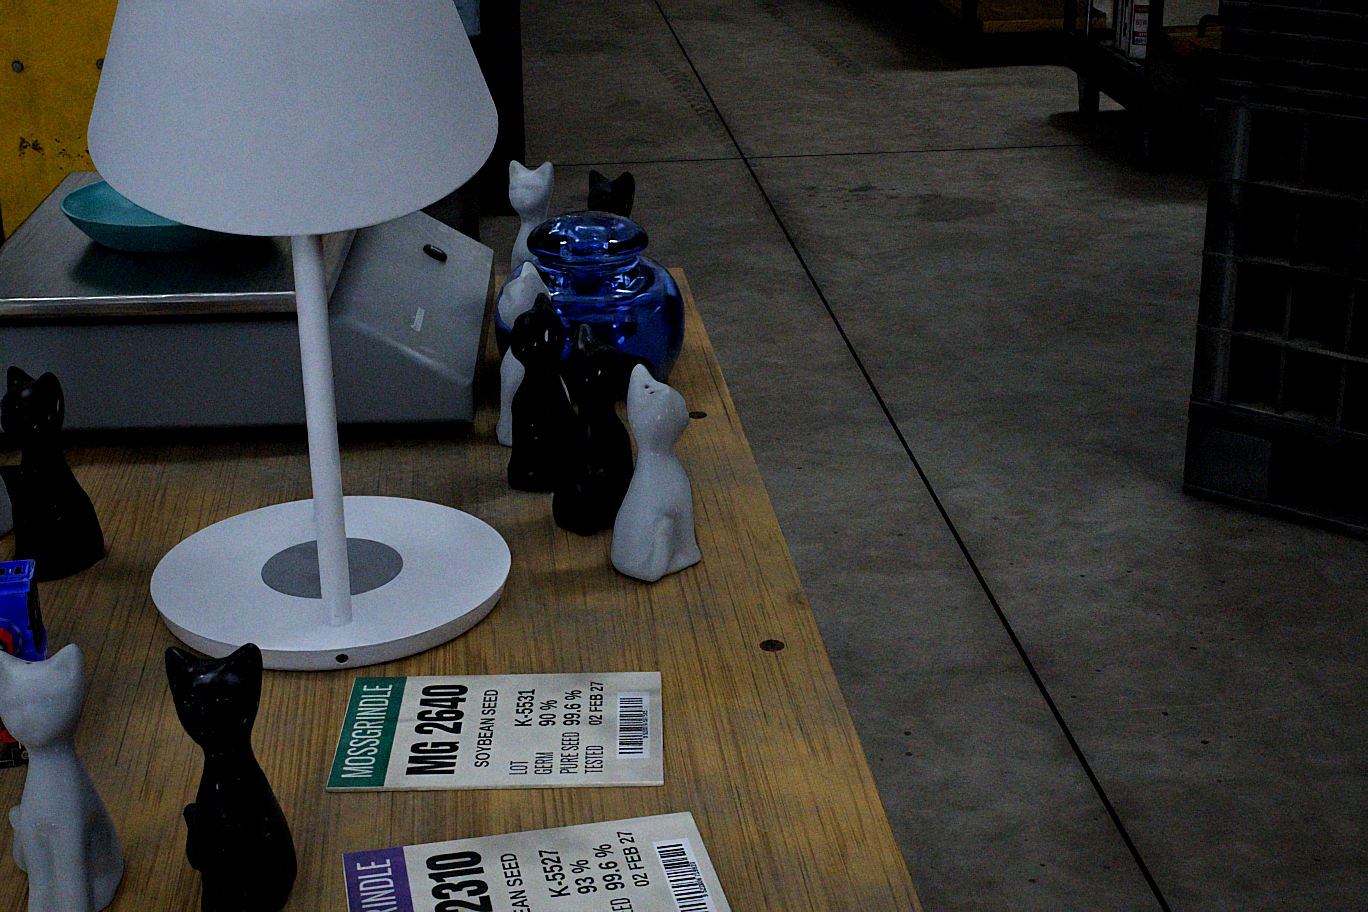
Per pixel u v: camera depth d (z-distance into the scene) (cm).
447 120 98.3
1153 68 512.5
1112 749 261.6
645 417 110.1
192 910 85.1
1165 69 544.9
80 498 115.0
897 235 476.9
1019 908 230.0
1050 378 387.2
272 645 103.4
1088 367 392.5
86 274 131.7
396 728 98.2
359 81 94.3
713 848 88.7
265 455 131.1
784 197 509.2
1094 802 250.1
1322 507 325.2
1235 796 250.8
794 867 87.3
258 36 92.4
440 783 93.5
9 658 82.7
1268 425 322.8
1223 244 318.7
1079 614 296.6
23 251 136.7
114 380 130.3
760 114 593.2
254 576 110.7
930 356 399.6
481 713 99.4
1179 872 236.0
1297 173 312.4
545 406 123.5
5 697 81.7
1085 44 563.4
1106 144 553.8
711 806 91.8
